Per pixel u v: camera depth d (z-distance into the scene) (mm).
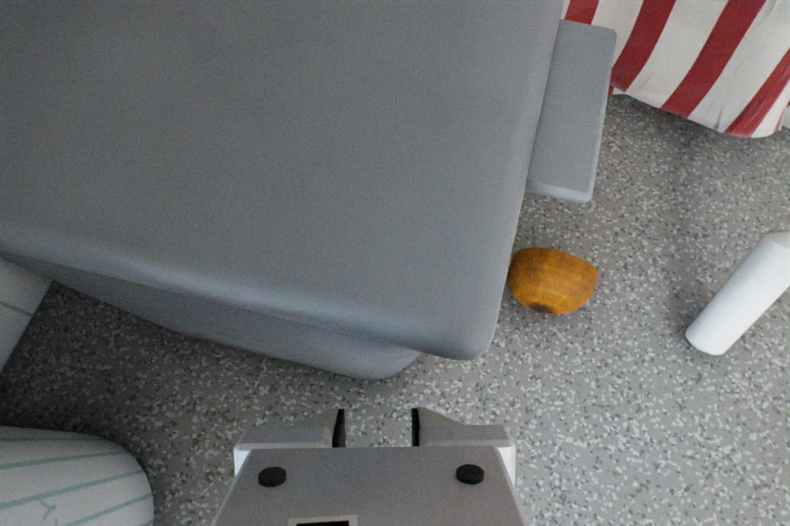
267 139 167
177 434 337
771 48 338
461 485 116
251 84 175
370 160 165
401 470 122
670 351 367
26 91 171
